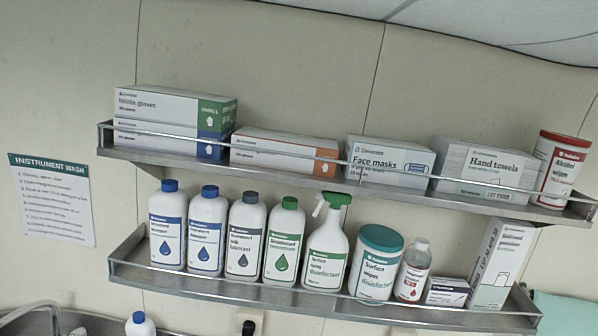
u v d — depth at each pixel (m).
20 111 0.813
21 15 0.740
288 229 0.755
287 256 0.779
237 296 0.756
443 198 0.667
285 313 1.006
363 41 0.750
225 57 0.766
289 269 0.791
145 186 0.876
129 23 0.741
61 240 0.938
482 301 0.819
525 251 0.768
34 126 0.825
